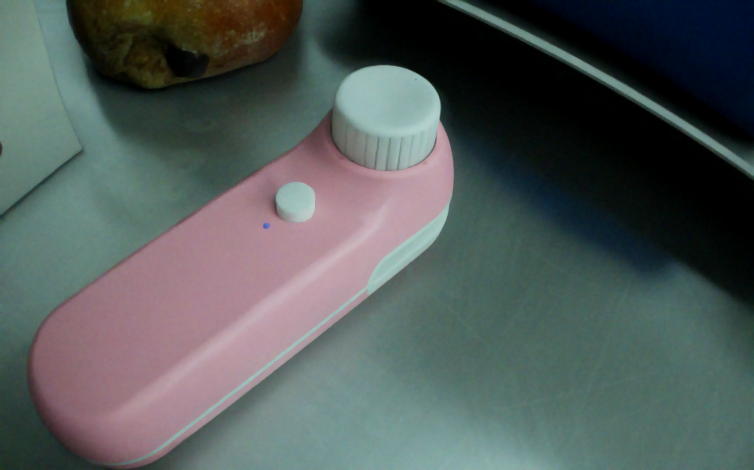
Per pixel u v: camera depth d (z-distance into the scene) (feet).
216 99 0.714
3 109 0.522
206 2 0.632
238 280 0.449
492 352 0.547
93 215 0.606
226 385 0.442
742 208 0.675
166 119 0.691
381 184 0.488
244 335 0.434
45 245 0.580
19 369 0.499
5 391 0.484
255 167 0.655
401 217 0.502
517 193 0.658
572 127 0.727
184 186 0.635
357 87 0.486
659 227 0.645
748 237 0.648
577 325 0.568
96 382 0.392
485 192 0.655
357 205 0.490
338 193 0.493
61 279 0.559
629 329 0.568
